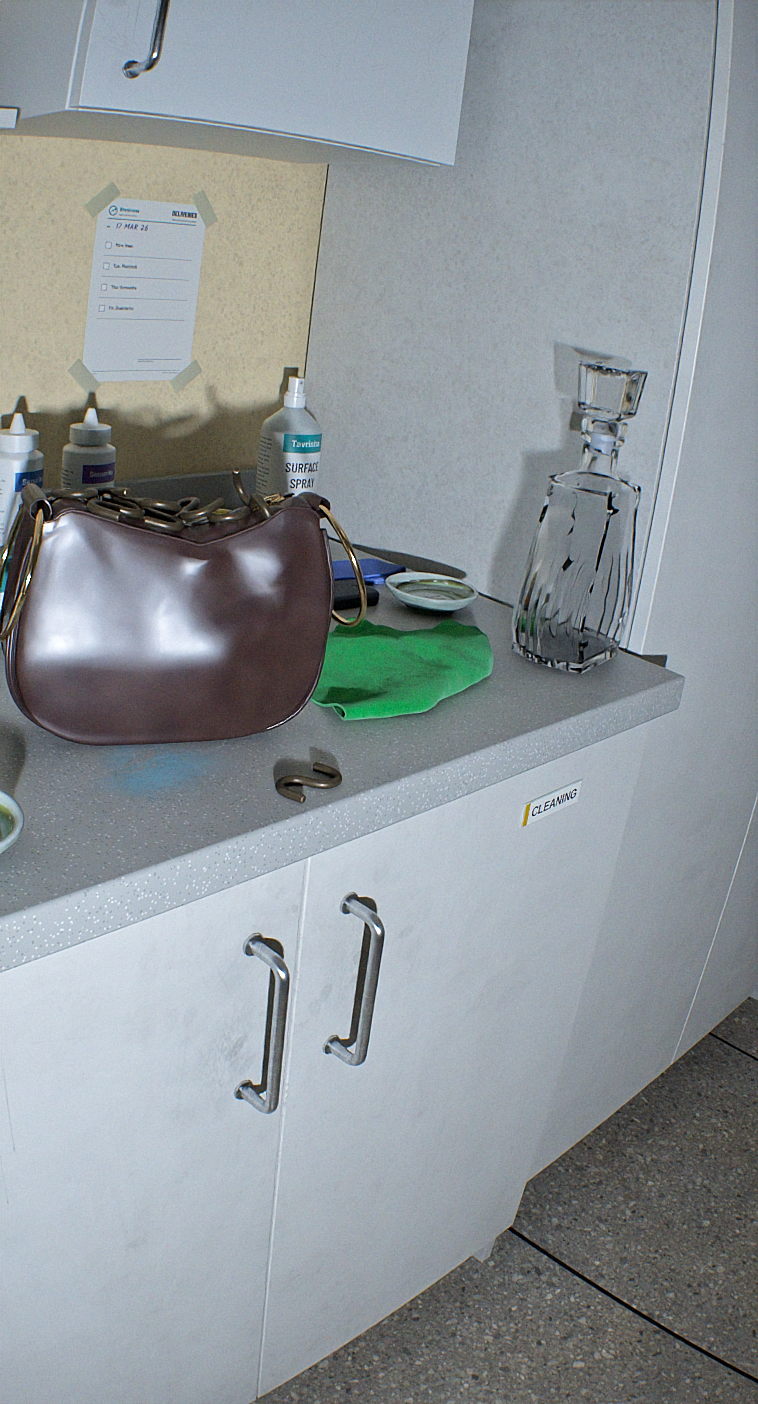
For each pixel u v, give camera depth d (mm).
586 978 1309
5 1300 705
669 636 1136
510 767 871
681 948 1524
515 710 917
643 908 1357
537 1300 1355
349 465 1335
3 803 638
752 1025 1989
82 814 678
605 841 1106
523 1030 1139
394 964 904
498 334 1137
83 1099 693
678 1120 1729
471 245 1132
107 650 733
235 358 1294
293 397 1242
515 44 1019
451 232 1147
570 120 1003
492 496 1192
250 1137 849
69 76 762
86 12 733
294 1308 1029
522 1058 1166
